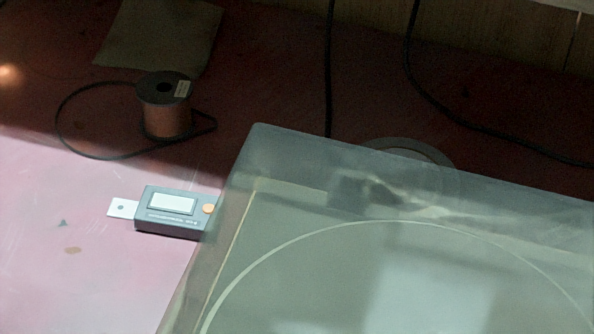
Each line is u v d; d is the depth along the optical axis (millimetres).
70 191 1009
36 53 1131
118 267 956
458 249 845
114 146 1051
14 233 971
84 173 1025
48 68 1117
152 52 1135
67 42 1146
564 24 1138
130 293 938
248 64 1145
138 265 959
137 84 1043
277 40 1175
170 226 972
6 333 900
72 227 981
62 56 1131
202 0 1210
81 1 1193
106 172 1028
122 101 1093
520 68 1177
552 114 1133
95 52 1139
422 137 1094
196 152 1055
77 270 950
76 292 934
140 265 959
